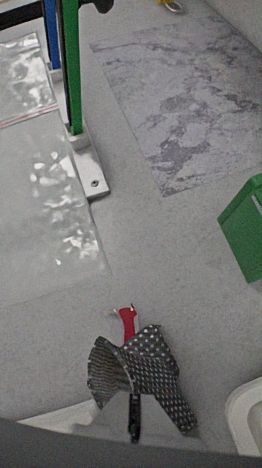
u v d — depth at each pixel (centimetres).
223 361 26.0
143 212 34.5
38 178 36.9
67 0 20.9
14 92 45.2
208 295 29.3
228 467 6.5
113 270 31.7
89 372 15.3
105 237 33.6
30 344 28.8
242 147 37.0
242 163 35.9
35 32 55.4
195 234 32.5
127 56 47.8
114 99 43.4
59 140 39.3
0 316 30.5
